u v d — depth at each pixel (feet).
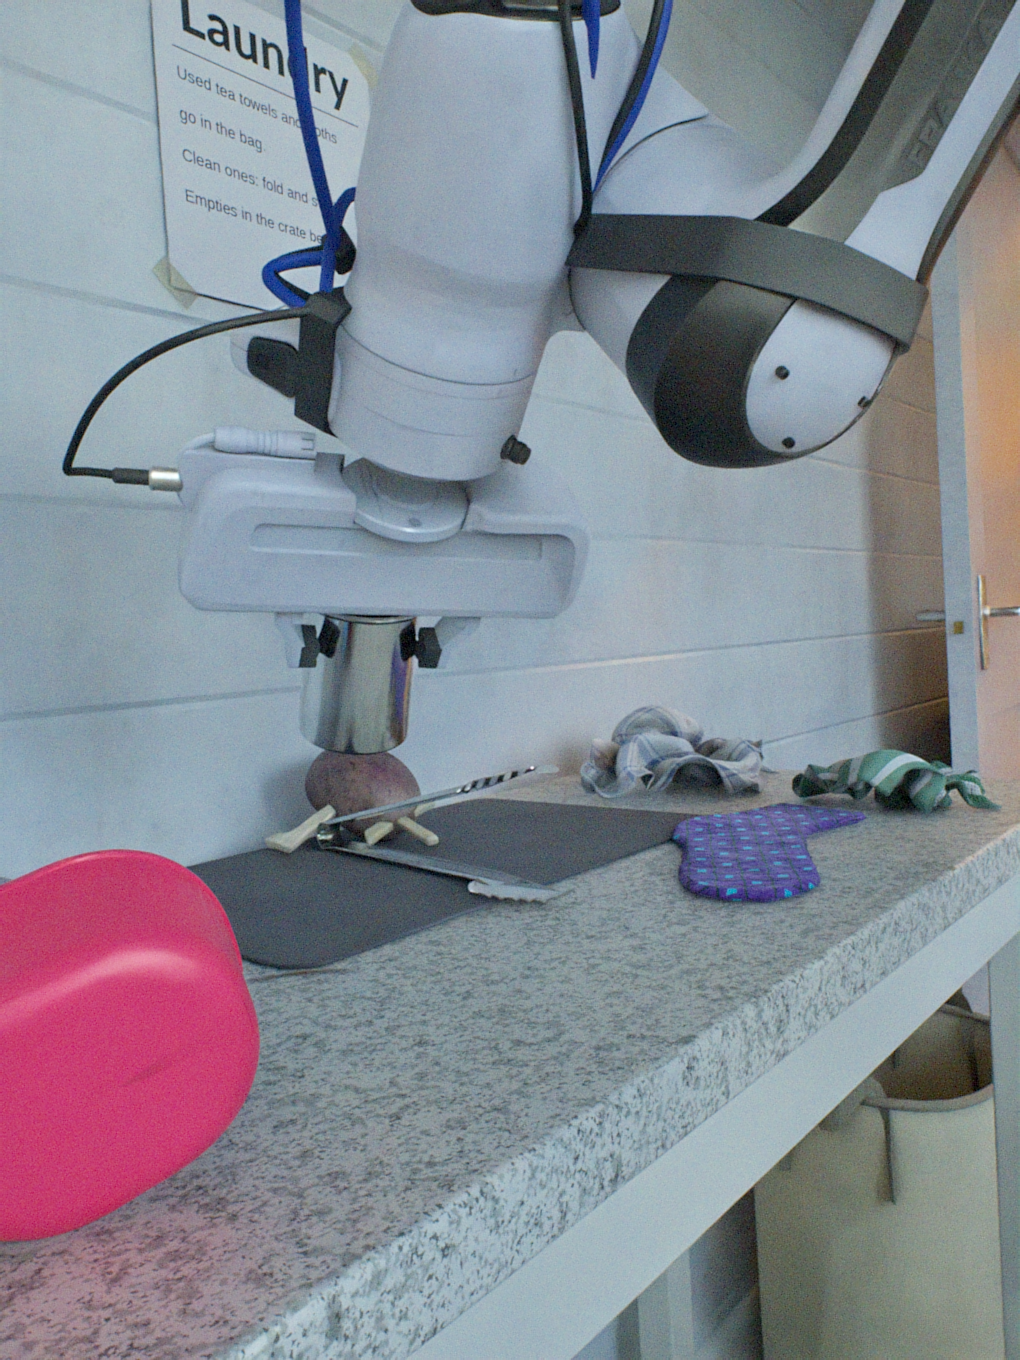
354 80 2.897
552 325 1.401
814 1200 3.732
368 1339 0.804
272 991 1.461
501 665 3.347
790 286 1.076
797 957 1.471
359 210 1.249
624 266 1.198
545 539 1.649
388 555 1.598
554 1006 1.336
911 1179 3.532
